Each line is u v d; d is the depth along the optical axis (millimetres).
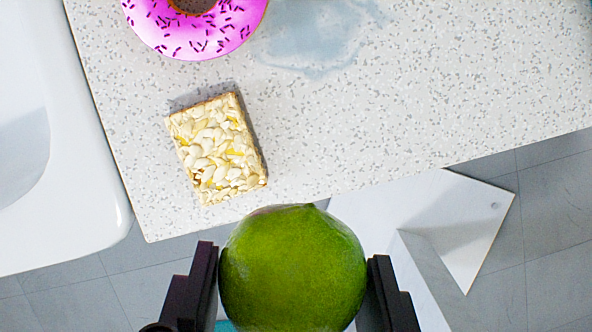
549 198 1320
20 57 487
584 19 353
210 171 370
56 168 382
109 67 359
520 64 365
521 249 1366
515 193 1312
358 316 172
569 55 362
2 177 499
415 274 1102
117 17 348
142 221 397
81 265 1348
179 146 363
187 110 351
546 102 374
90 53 355
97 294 1377
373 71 365
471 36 358
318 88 368
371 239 1326
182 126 356
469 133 381
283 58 361
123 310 1394
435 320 937
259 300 141
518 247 1363
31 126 509
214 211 395
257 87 367
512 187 1306
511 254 1369
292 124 376
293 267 140
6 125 511
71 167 382
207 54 329
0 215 394
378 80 367
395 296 145
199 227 399
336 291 142
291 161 384
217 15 319
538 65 365
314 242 144
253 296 142
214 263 154
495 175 1294
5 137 513
